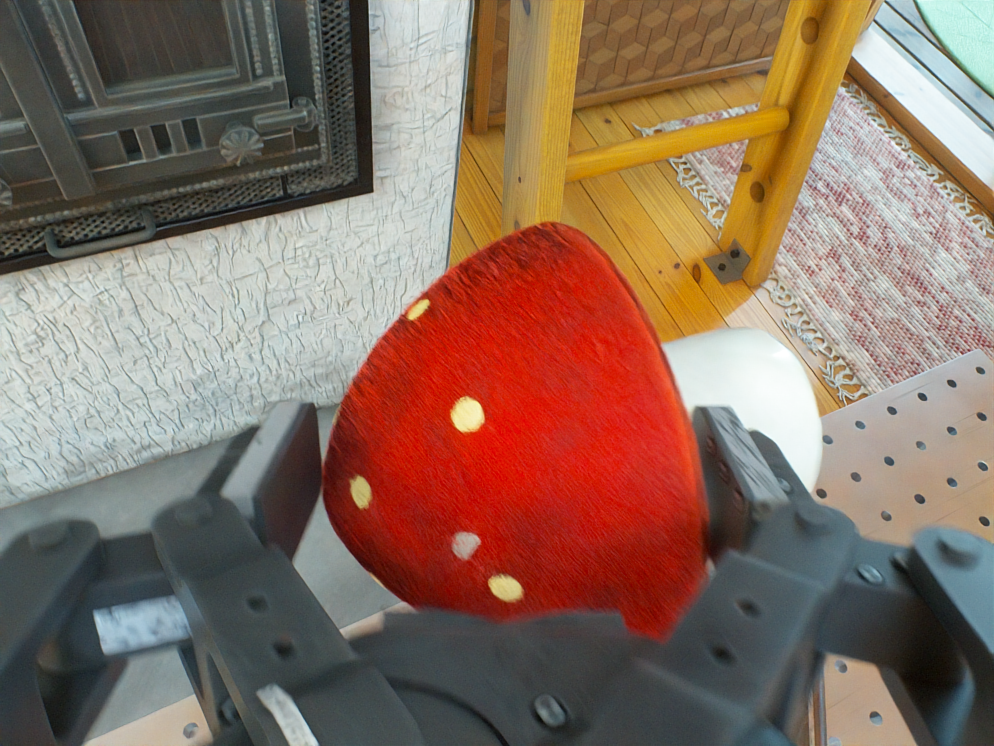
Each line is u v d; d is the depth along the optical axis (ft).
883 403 1.517
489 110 5.390
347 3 2.244
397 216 3.157
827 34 3.854
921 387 1.550
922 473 1.438
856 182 5.644
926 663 0.362
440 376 0.472
